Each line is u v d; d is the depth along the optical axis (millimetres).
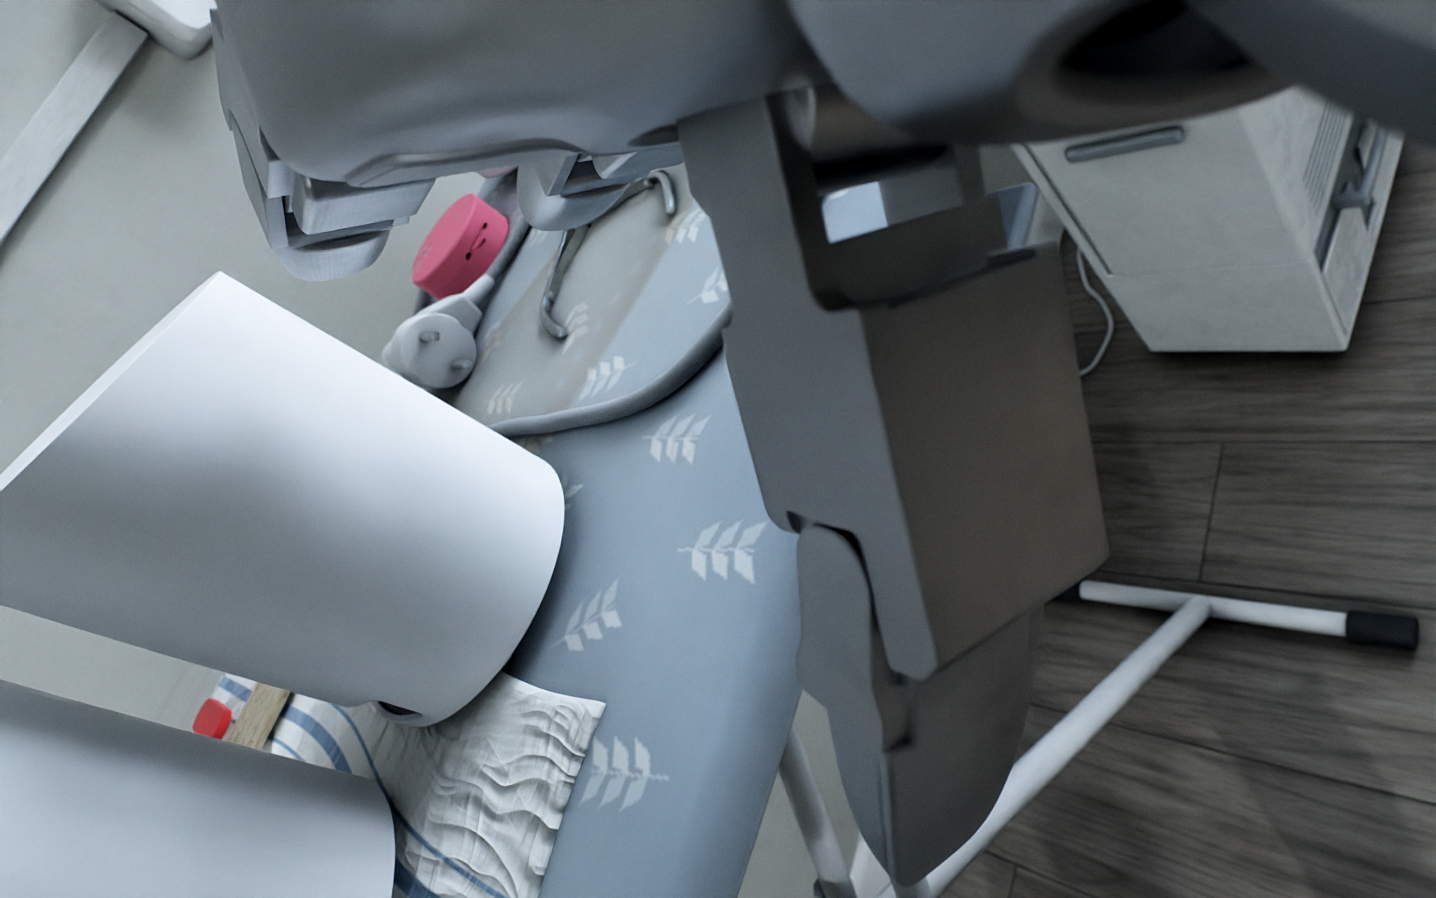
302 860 213
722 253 78
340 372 218
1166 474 1066
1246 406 1037
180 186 545
